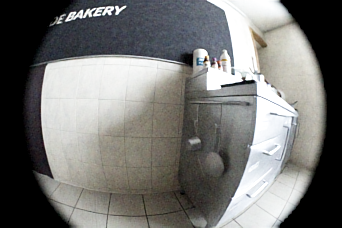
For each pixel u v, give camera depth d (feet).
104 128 2.157
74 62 1.688
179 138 2.789
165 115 2.618
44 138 1.413
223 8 3.077
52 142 1.552
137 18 2.033
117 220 1.339
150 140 2.545
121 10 1.821
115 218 1.377
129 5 1.861
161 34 2.313
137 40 2.142
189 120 2.410
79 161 1.918
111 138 2.228
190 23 2.539
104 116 2.141
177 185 2.918
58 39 1.241
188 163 2.298
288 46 2.966
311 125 2.185
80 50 1.649
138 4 1.943
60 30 1.184
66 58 1.508
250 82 1.096
